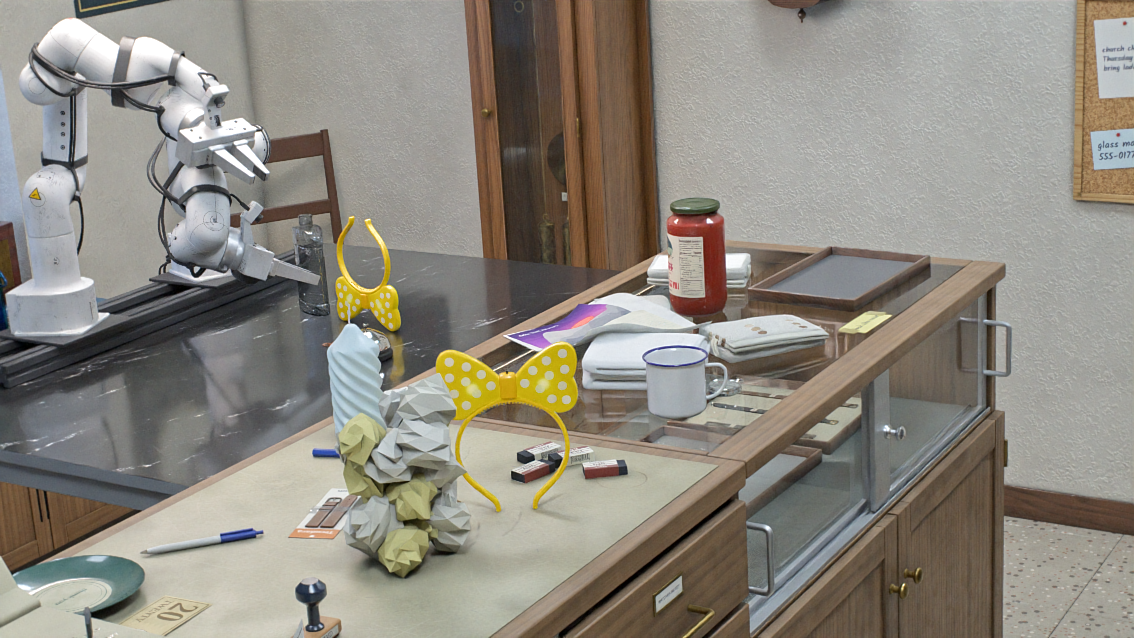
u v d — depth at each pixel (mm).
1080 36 3937
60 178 3206
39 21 4539
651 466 2263
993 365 3120
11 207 4568
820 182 4374
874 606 2698
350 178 5134
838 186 4352
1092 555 4109
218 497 2251
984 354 3098
